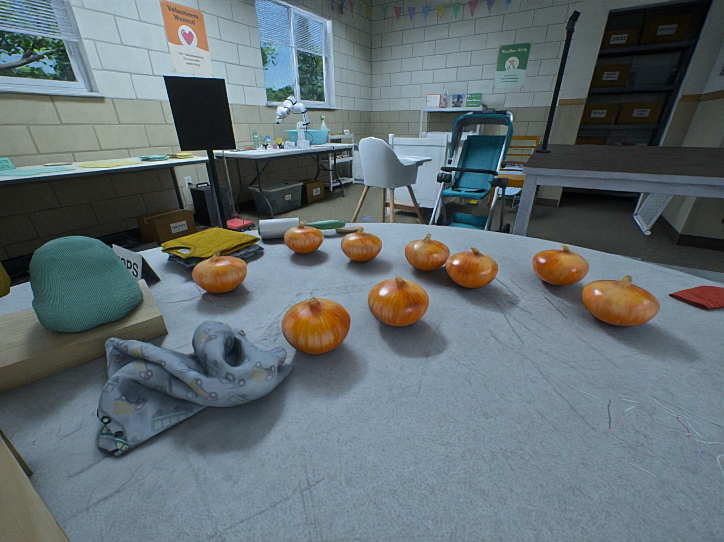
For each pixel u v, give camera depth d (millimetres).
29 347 379
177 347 426
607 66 3942
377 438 302
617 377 372
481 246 766
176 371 317
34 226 2437
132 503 251
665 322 473
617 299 430
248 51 3647
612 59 4149
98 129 2639
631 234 3087
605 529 233
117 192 2850
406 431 308
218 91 1323
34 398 348
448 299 538
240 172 3905
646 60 3996
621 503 249
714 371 380
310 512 245
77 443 299
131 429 301
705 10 3607
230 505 250
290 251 743
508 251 735
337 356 408
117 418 303
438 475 270
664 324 468
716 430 307
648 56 3974
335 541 228
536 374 377
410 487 261
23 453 290
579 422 316
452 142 2498
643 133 4255
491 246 765
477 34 4804
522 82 4731
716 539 227
